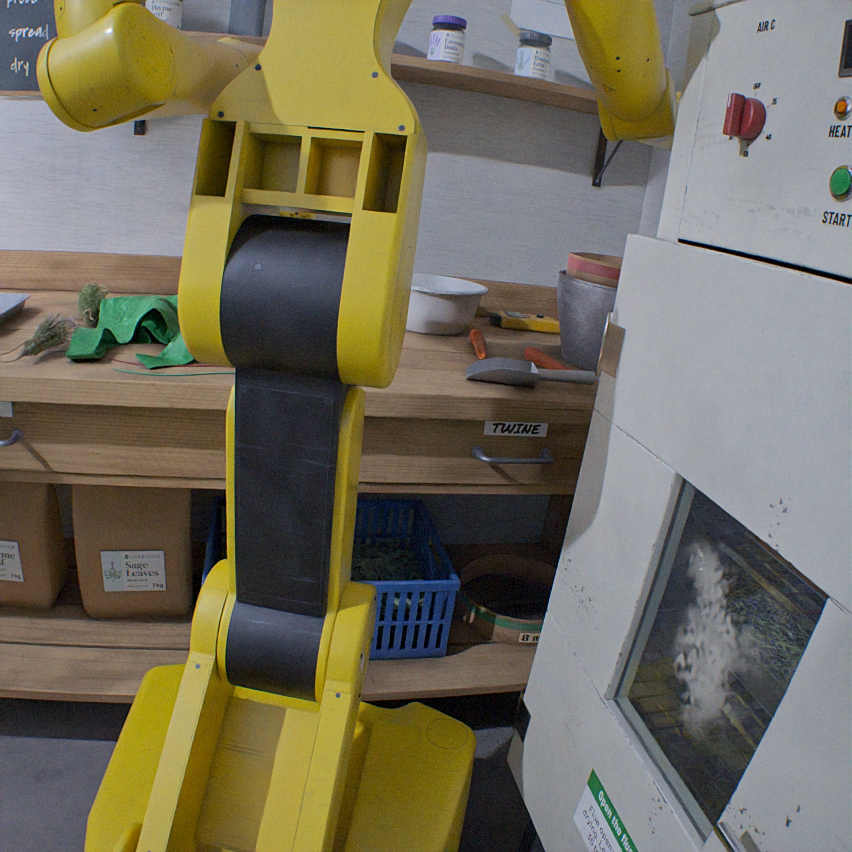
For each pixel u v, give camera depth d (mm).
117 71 456
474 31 1421
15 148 1301
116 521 1269
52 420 919
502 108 1499
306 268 567
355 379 615
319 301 566
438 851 767
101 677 1162
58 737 1243
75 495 1255
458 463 1083
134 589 1311
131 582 1303
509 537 1934
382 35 559
